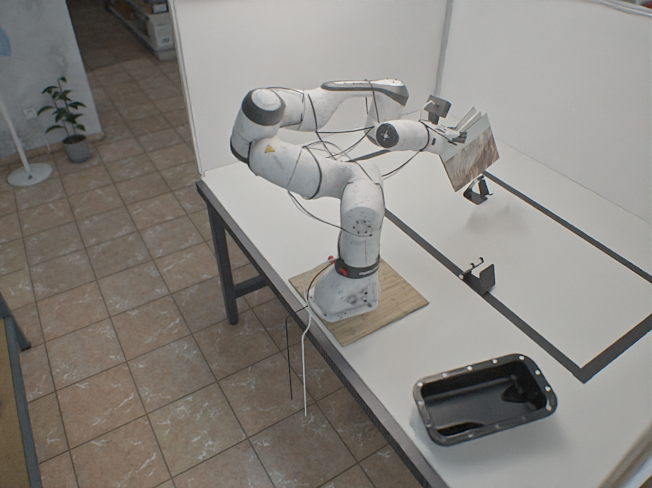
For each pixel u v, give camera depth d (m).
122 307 2.626
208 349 2.416
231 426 2.094
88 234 3.116
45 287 2.736
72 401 2.171
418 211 1.814
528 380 1.180
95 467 1.936
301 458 1.986
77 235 3.107
